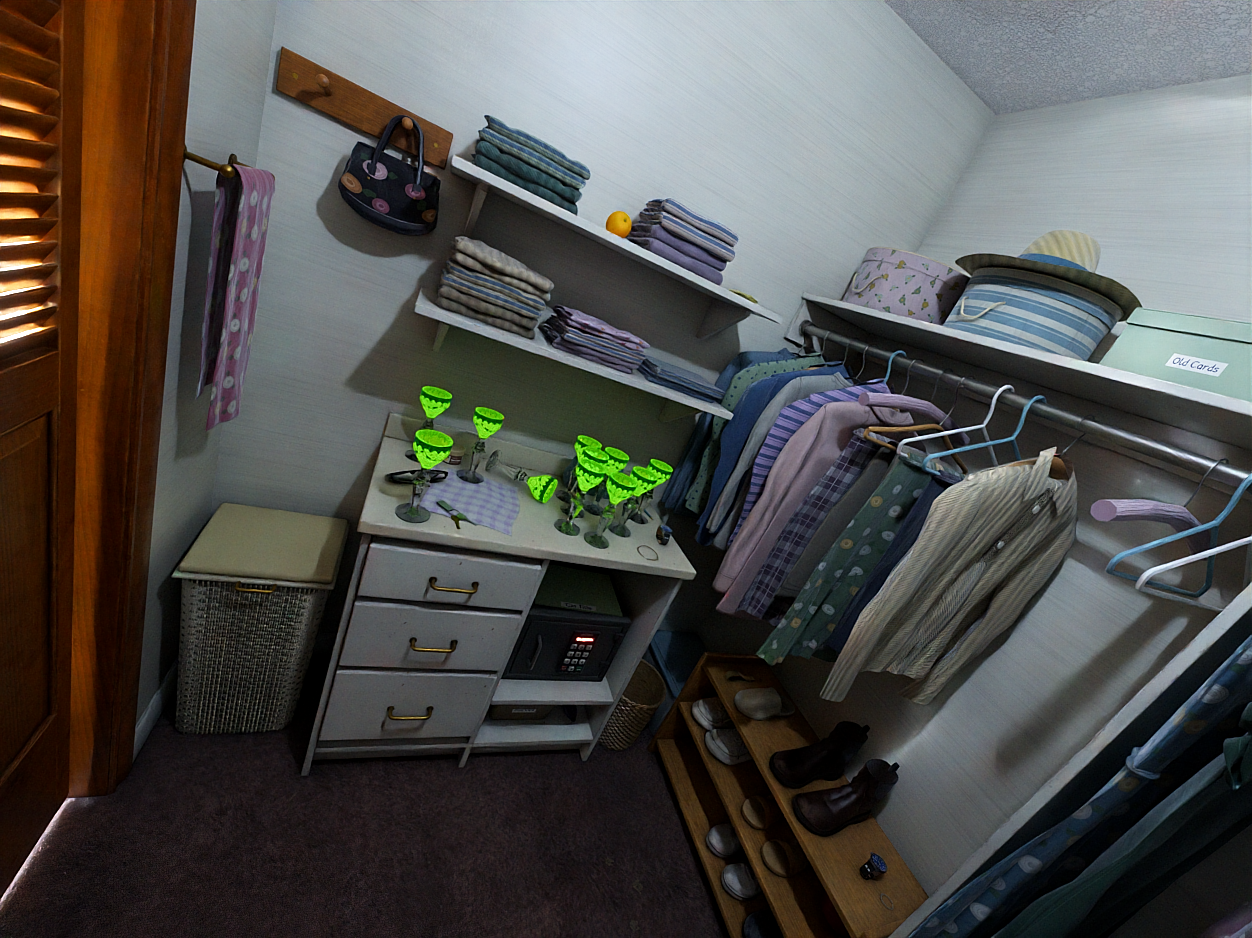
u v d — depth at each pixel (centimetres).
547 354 117.5
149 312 76.9
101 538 88.1
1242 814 68.3
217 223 83.7
